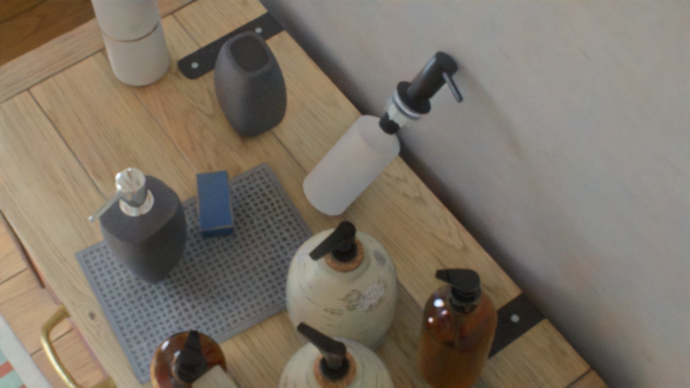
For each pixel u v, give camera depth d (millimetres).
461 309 999
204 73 1361
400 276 1209
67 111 1329
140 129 1315
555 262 1168
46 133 1312
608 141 952
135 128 1316
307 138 1309
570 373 1148
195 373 937
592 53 902
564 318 1223
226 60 1155
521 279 1267
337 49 1373
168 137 1314
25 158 1292
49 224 1244
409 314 1184
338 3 1293
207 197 1236
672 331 1033
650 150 905
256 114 1195
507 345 1164
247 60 1151
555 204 1098
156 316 1178
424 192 1269
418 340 1168
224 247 1224
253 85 1153
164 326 1172
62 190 1268
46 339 1174
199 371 938
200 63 1369
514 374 1147
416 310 1187
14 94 1344
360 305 1059
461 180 1263
